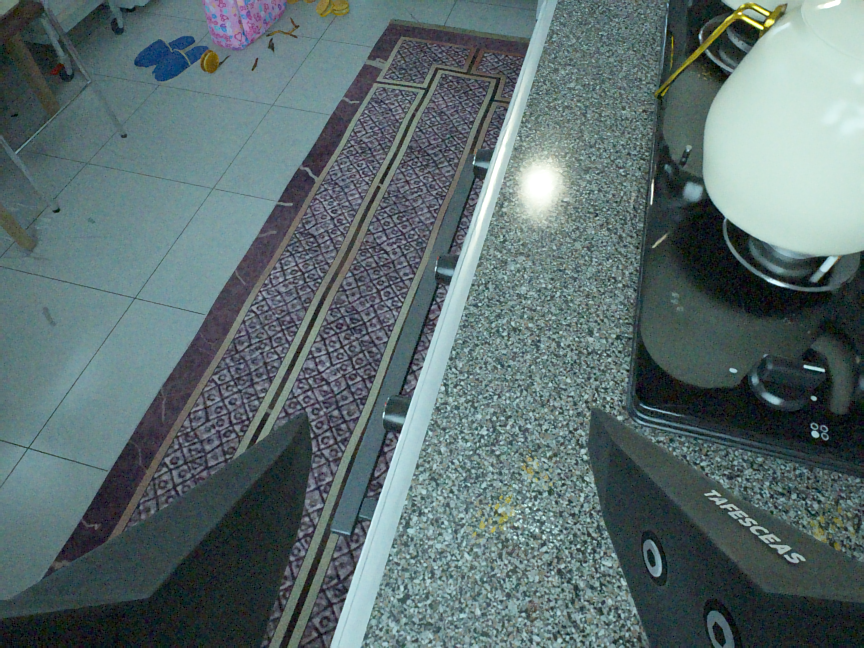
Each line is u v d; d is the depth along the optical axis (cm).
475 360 45.5
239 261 169.6
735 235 47.3
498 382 44.4
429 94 216.1
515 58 229.7
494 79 221.6
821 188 36.1
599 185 56.9
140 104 213.3
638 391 39.4
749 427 37.9
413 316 65.7
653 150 54.0
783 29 36.9
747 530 7.9
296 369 149.0
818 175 35.8
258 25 232.3
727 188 41.0
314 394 144.9
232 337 154.5
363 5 254.0
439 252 71.2
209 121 207.7
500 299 48.9
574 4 76.6
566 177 57.5
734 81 39.9
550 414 42.9
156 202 184.3
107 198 185.3
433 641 34.4
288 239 174.6
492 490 39.6
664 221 48.5
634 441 10.6
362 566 36.8
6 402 144.1
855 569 7.1
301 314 158.8
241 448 136.8
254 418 141.2
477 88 218.3
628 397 42.3
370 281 165.4
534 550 37.4
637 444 10.5
